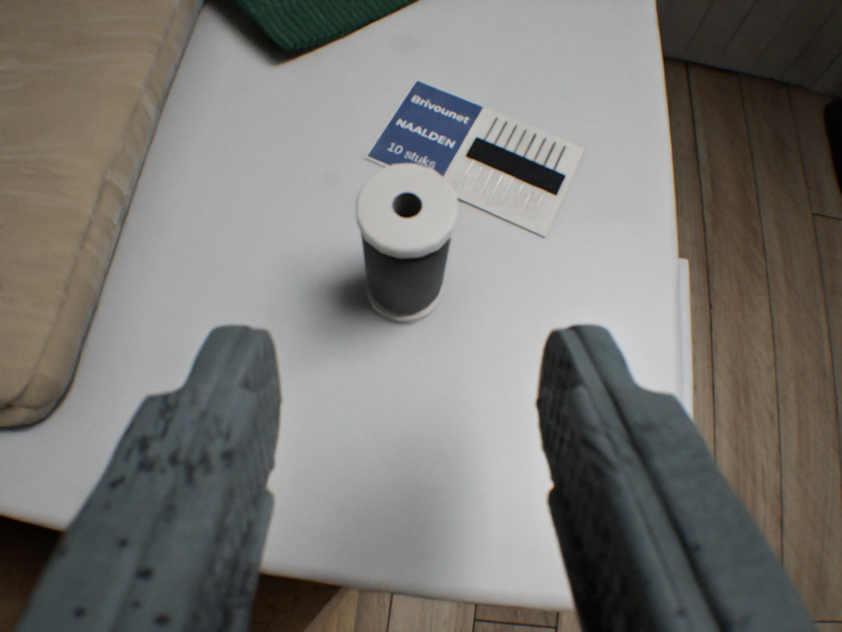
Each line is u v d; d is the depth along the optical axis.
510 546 0.170
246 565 0.084
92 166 0.181
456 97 0.225
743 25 1.199
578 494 0.091
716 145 1.261
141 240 0.202
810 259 1.167
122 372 0.185
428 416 0.183
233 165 0.213
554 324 0.195
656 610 0.055
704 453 0.074
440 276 0.172
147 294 0.195
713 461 0.073
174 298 0.194
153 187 0.209
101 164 0.183
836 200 1.224
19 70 0.196
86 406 0.181
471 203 0.209
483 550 0.169
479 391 0.186
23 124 0.188
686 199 1.207
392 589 0.167
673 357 0.192
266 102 0.224
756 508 0.986
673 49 1.311
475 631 0.912
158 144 0.216
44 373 0.163
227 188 0.210
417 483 0.176
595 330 0.103
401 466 0.177
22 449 0.175
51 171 0.180
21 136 0.185
